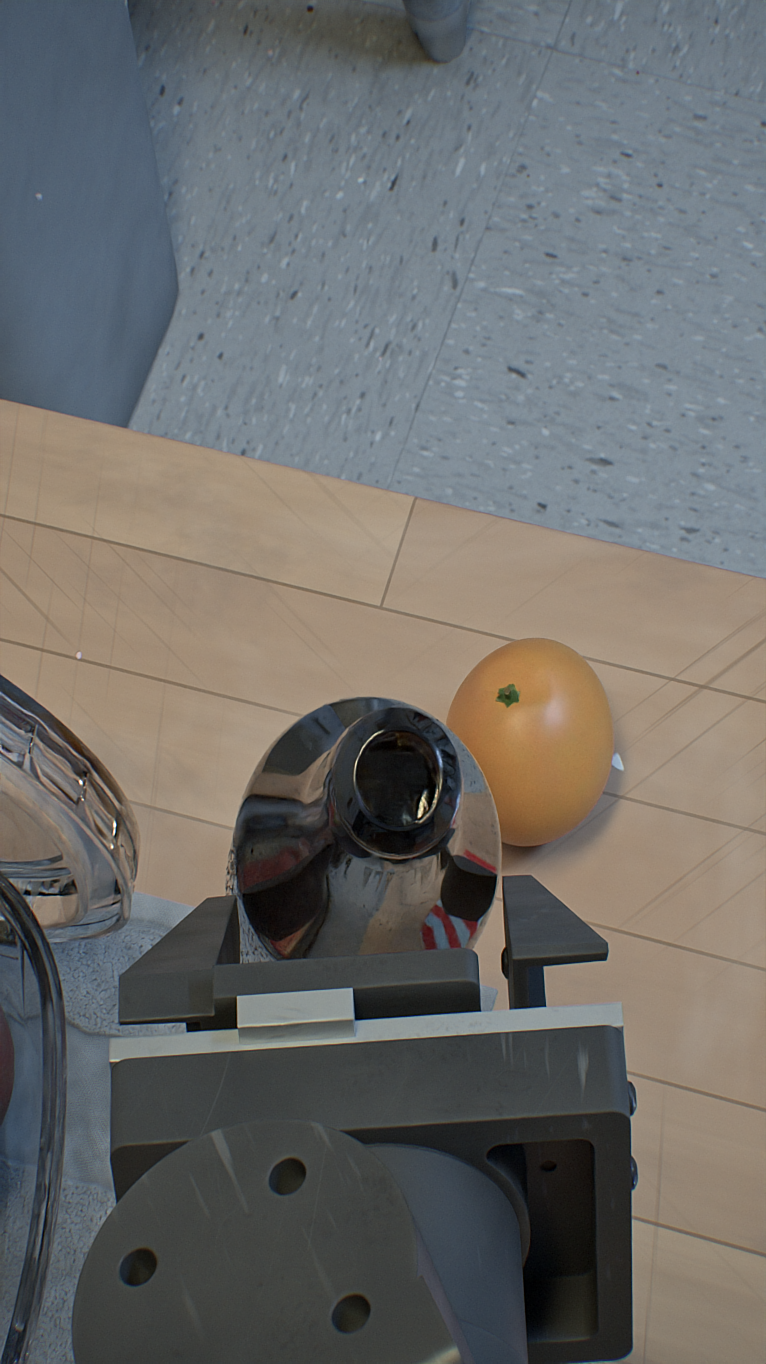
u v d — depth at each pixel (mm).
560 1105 755
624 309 2334
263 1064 764
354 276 2375
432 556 1200
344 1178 665
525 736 1114
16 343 2170
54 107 2121
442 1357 640
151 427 2353
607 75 2408
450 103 2418
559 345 2331
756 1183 1098
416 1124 754
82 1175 1130
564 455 2299
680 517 2269
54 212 2157
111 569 1217
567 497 2286
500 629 1186
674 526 2267
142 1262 671
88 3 2131
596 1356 805
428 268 2369
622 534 2270
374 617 1195
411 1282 649
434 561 1200
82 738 1193
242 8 2474
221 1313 656
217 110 2444
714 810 1149
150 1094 762
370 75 2436
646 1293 1090
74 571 1219
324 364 2352
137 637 1205
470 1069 761
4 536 1228
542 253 2360
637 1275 1093
